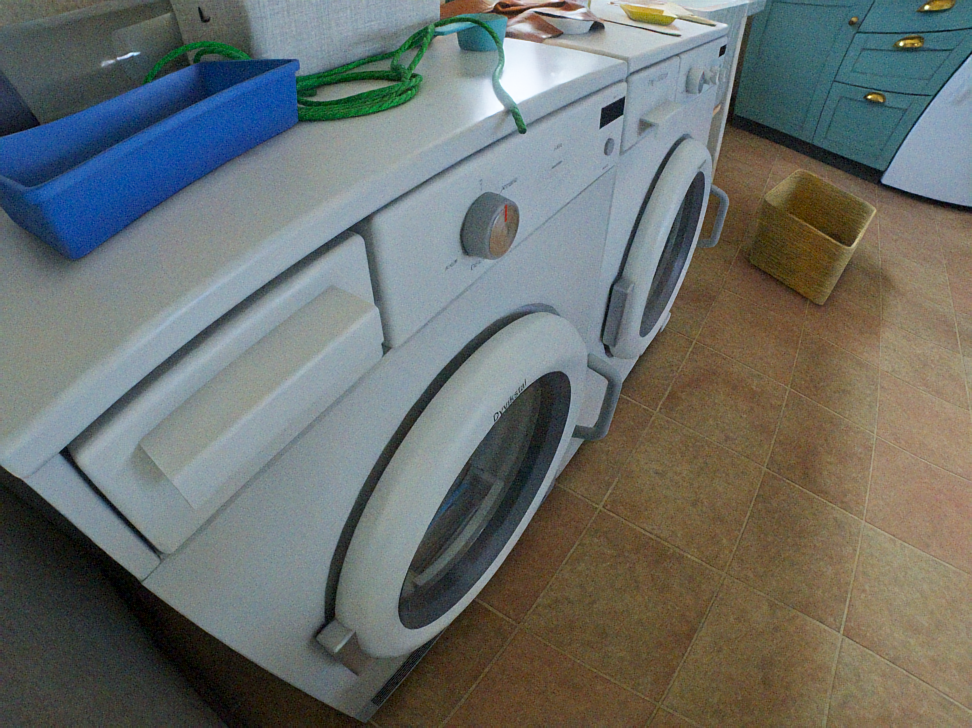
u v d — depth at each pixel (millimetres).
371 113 344
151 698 527
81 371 177
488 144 344
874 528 968
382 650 491
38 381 174
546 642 878
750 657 814
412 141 303
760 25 2123
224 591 309
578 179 488
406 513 406
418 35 449
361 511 444
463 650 872
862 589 874
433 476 410
